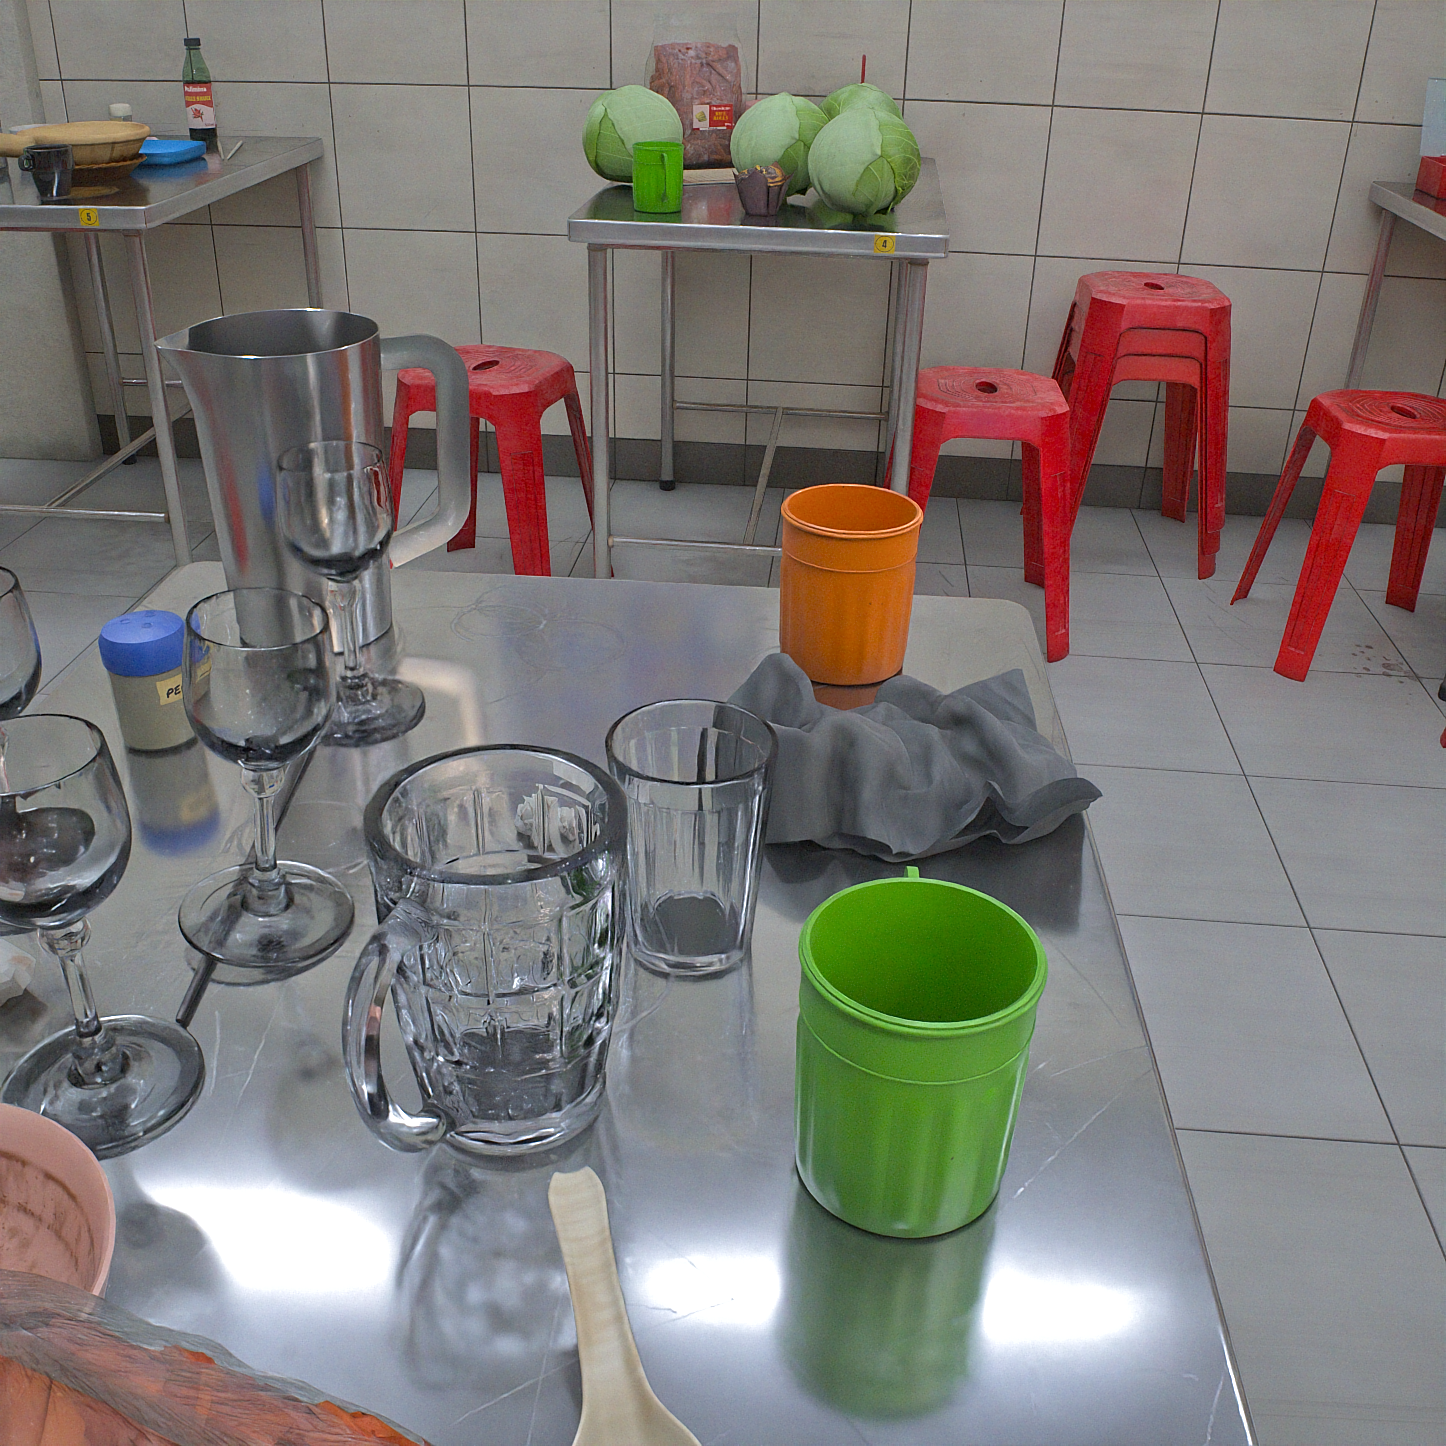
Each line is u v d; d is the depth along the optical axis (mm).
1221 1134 1579
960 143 2967
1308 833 2120
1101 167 2962
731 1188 523
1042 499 2482
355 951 638
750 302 3171
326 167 3113
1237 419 3186
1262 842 2096
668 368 3199
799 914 670
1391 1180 1521
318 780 764
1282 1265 1420
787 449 3323
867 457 3314
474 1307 474
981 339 3158
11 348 3319
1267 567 3021
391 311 3255
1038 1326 472
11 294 3256
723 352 3229
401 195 3128
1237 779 2253
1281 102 2866
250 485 829
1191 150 2928
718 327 3202
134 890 674
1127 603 2838
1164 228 3007
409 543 930
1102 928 665
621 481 3390
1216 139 2912
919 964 538
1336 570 2476
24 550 2957
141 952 633
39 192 2358
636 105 2444
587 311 3214
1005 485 3313
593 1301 445
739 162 2381
